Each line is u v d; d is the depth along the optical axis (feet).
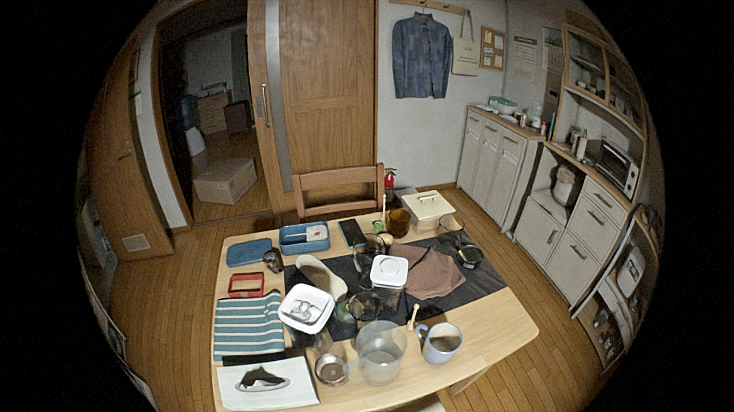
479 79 6.457
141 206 4.521
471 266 2.517
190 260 5.475
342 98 5.912
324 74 5.457
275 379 1.452
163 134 4.914
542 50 4.688
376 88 5.908
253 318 2.027
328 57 5.243
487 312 2.101
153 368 2.635
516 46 5.569
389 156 7.134
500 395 2.978
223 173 7.575
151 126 4.452
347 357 1.802
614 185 3.076
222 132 14.308
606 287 2.985
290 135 6.053
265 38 4.525
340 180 3.840
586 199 3.611
